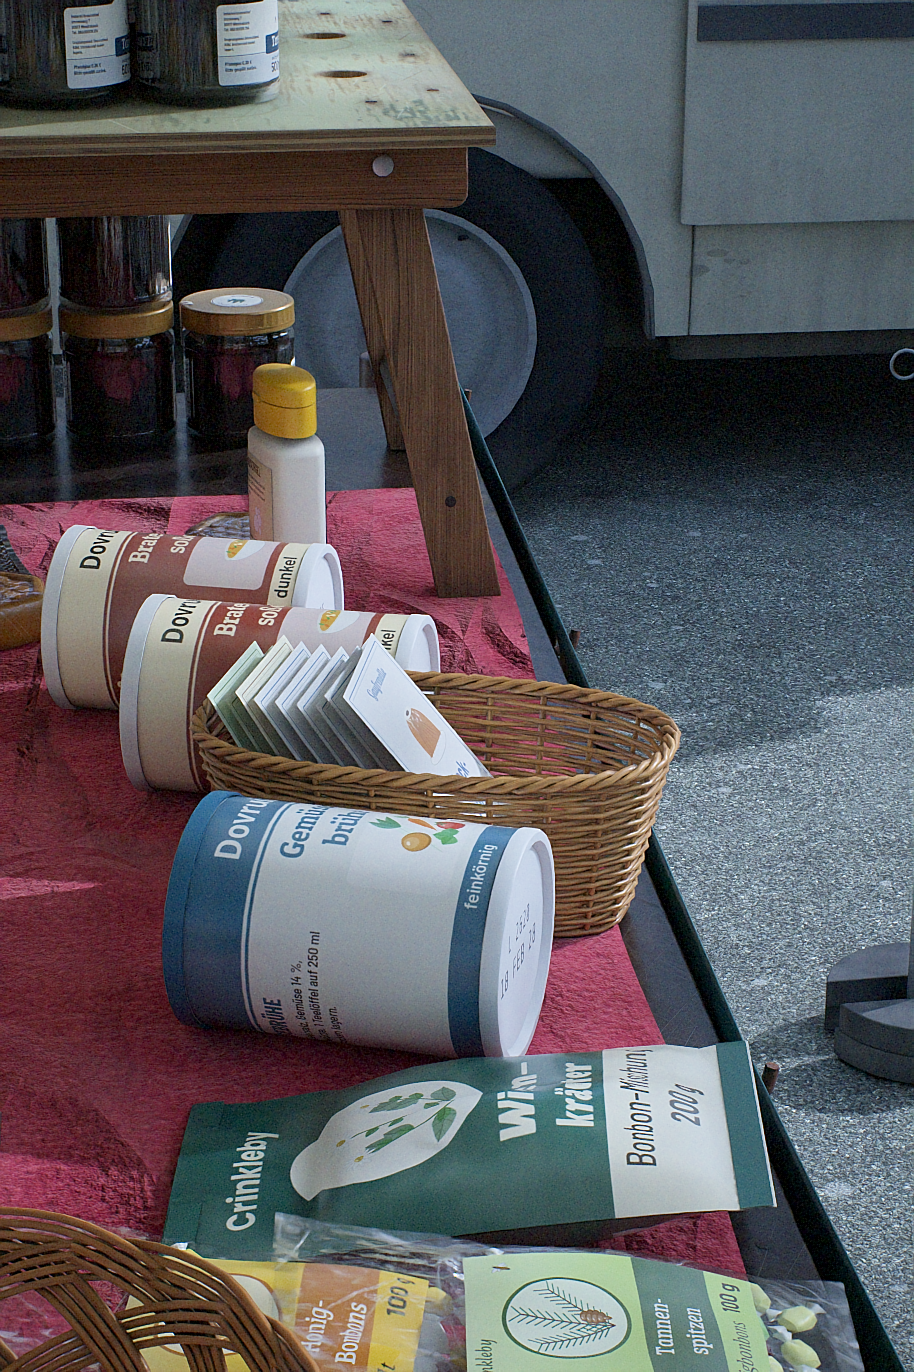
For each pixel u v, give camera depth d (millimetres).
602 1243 1065
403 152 1628
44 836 1415
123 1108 1162
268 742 1297
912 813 3454
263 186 1626
